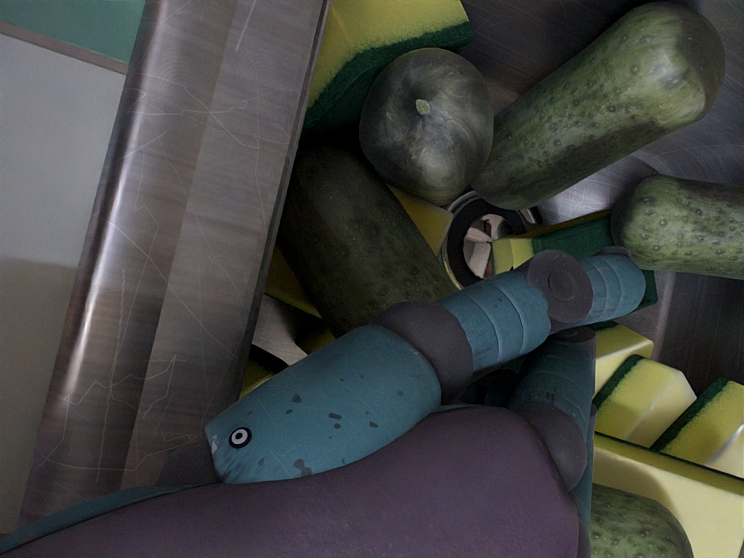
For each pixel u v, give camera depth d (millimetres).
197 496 82
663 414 331
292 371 101
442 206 356
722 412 327
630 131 266
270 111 137
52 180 121
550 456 101
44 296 121
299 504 82
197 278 132
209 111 131
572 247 362
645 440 332
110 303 123
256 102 135
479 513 89
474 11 298
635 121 260
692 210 329
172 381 130
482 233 367
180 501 81
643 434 328
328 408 92
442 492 88
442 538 85
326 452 88
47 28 119
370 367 99
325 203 227
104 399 123
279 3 137
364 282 224
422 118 202
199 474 88
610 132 270
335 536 80
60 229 122
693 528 273
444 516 87
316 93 237
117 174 123
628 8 271
